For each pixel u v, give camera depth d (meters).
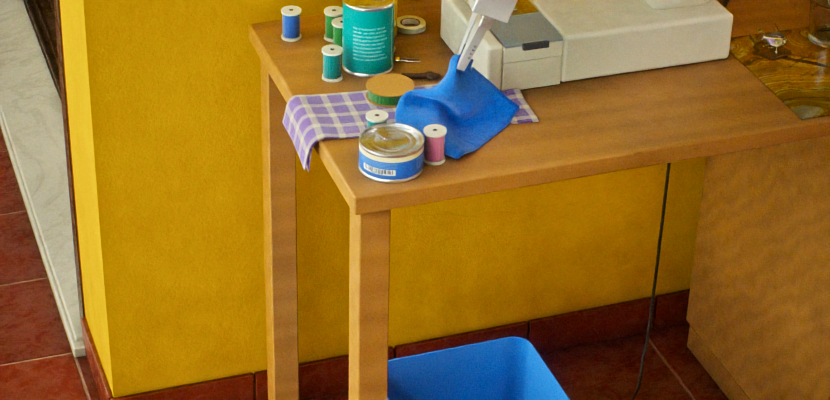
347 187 2.399
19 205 3.773
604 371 3.339
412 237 3.161
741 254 3.142
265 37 2.755
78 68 2.895
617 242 3.321
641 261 3.363
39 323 3.423
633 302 3.396
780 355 3.060
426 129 2.437
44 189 3.770
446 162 2.455
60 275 3.506
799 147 2.894
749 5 2.891
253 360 3.179
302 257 3.104
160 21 2.795
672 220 3.339
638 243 3.339
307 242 3.093
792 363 3.024
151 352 3.098
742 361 3.199
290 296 3.000
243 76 2.892
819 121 2.577
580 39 2.620
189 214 2.986
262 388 3.204
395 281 3.196
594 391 3.288
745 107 2.605
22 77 4.182
